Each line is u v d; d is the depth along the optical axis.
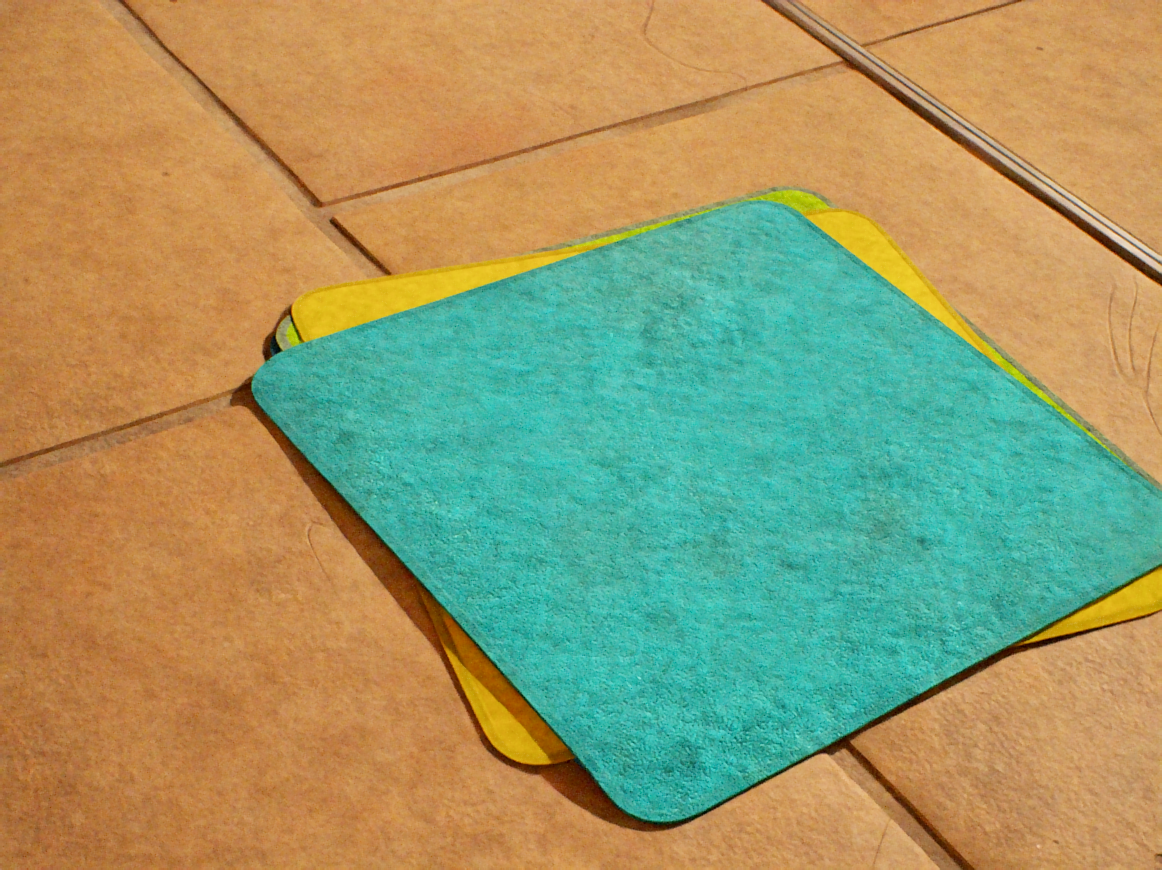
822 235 0.867
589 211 0.873
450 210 0.861
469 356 0.773
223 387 0.752
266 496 0.707
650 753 0.626
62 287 0.786
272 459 0.723
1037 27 1.052
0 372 0.743
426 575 0.677
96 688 0.630
